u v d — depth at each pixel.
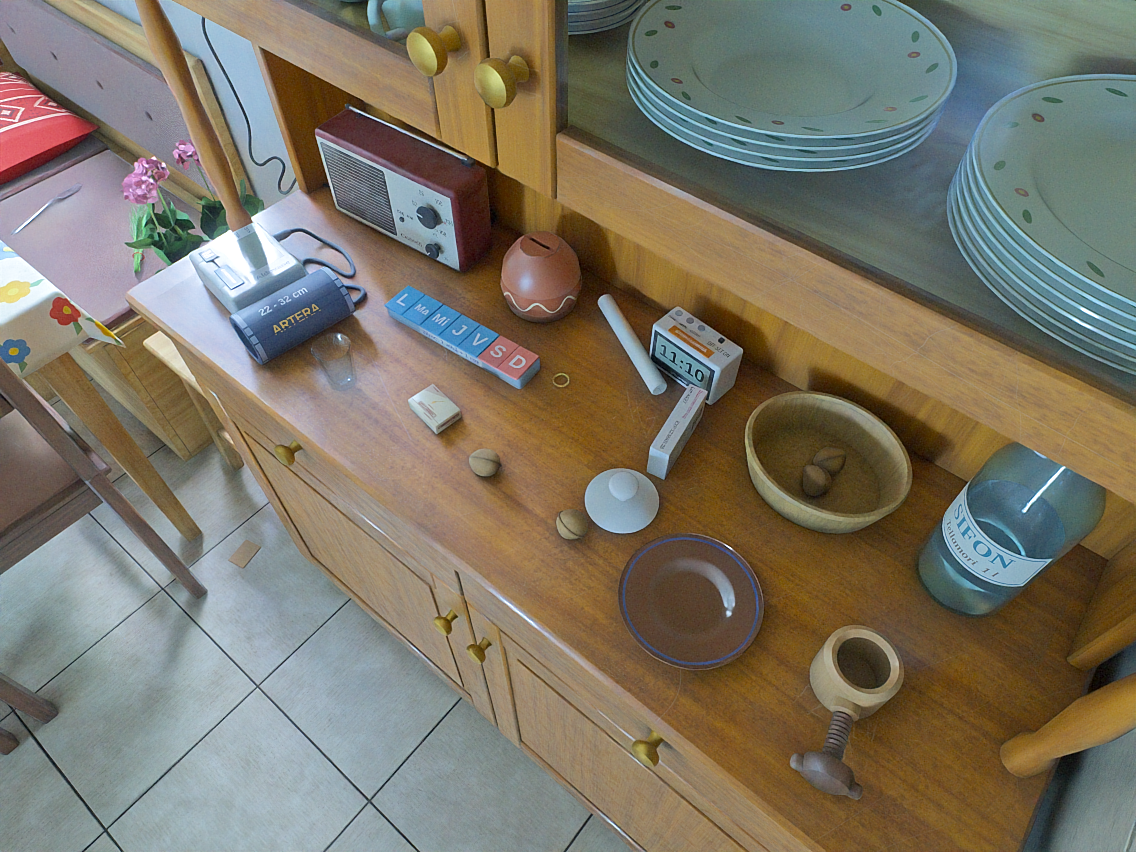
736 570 0.750
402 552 0.991
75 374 1.286
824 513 0.746
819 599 0.750
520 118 0.502
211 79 1.426
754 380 0.918
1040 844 0.661
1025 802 0.642
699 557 0.759
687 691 0.695
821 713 0.685
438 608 1.096
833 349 0.837
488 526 0.796
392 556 1.060
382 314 0.979
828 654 0.662
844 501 0.811
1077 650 0.699
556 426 0.874
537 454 0.851
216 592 1.661
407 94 0.564
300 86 1.021
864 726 0.678
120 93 1.614
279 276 0.953
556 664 0.851
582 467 0.841
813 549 0.783
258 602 1.648
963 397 0.415
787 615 0.740
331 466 0.854
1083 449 0.388
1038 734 0.618
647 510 0.795
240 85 1.368
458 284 1.014
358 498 0.959
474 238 0.995
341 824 1.392
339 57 0.590
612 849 1.372
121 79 1.561
